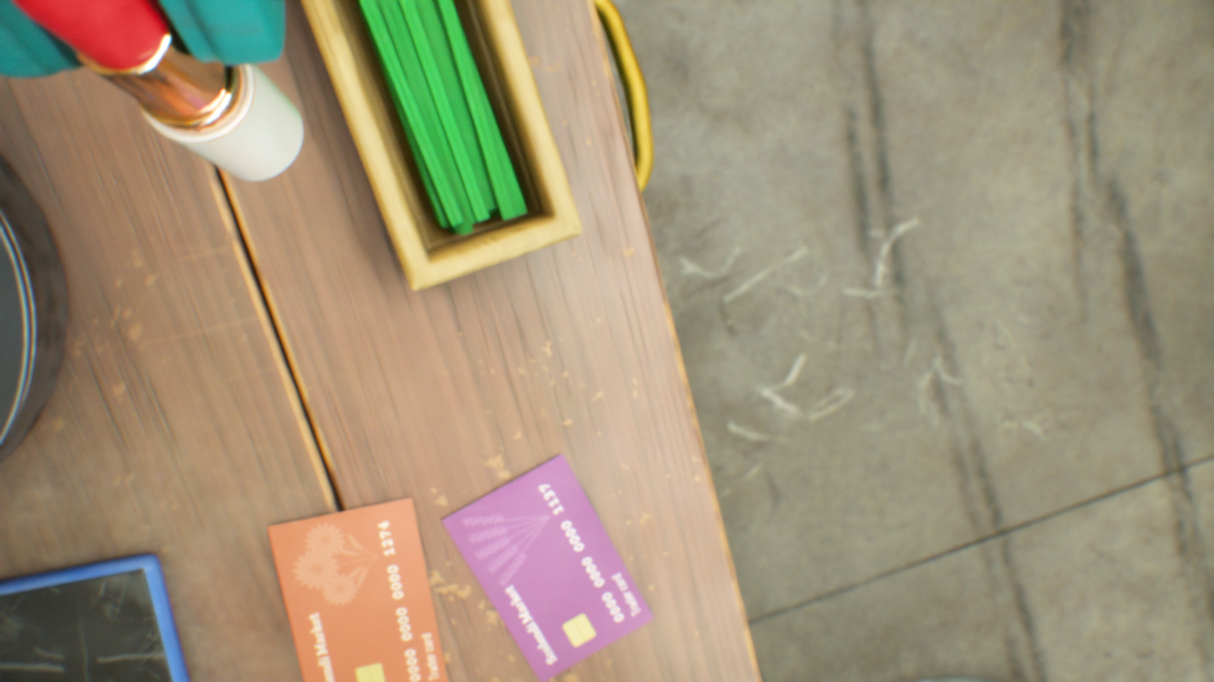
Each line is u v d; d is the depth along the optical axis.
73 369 0.326
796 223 1.348
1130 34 1.394
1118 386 1.521
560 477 0.370
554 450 0.369
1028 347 1.471
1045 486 1.533
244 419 0.342
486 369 0.356
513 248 0.314
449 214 0.319
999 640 1.580
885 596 1.514
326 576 0.359
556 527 0.374
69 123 0.310
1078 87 1.394
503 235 0.315
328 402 0.346
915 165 1.367
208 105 0.139
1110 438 1.540
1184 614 1.652
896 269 1.396
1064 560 1.573
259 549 0.353
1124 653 1.642
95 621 0.335
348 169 0.331
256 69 0.149
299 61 0.320
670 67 1.263
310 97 0.323
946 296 1.422
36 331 0.293
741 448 1.405
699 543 0.390
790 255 1.356
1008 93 1.373
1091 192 1.436
